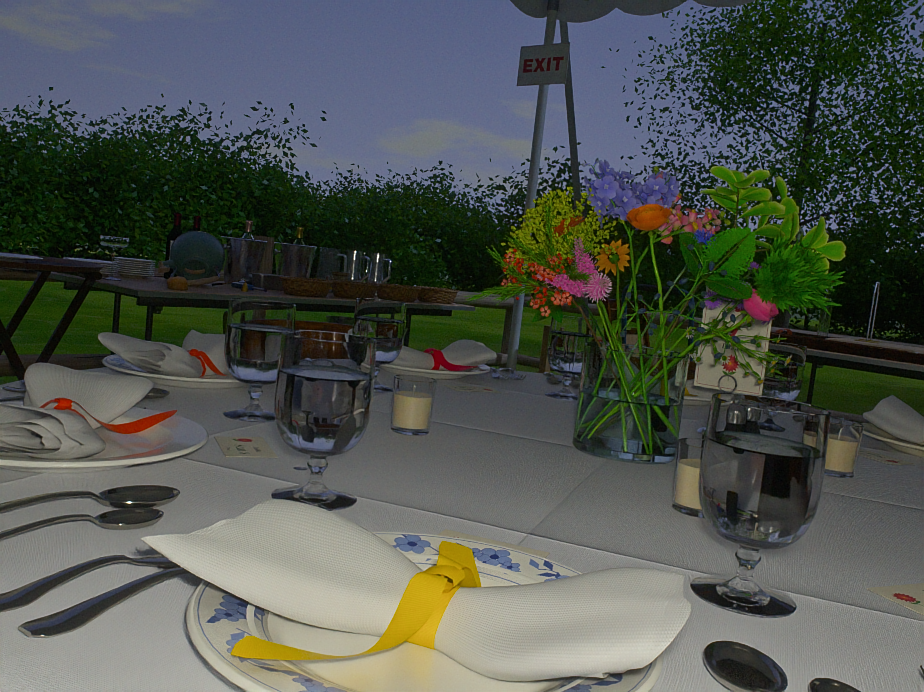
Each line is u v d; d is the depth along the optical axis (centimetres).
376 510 71.0
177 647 43.8
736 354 124.8
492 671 40.8
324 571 45.4
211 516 64.9
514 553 57.4
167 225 2167.8
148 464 77.2
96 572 52.1
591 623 39.4
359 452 90.8
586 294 492.5
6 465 65.7
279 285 381.2
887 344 383.0
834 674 49.3
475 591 45.4
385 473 83.3
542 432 113.5
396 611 44.2
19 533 54.8
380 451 92.3
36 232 1868.2
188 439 79.7
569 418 126.9
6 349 280.5
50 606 46.8
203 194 2174.3
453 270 2527.0
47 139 2025.1
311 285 358.9
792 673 48.8
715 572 64.8
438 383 148.0
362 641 45.1
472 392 142.0
